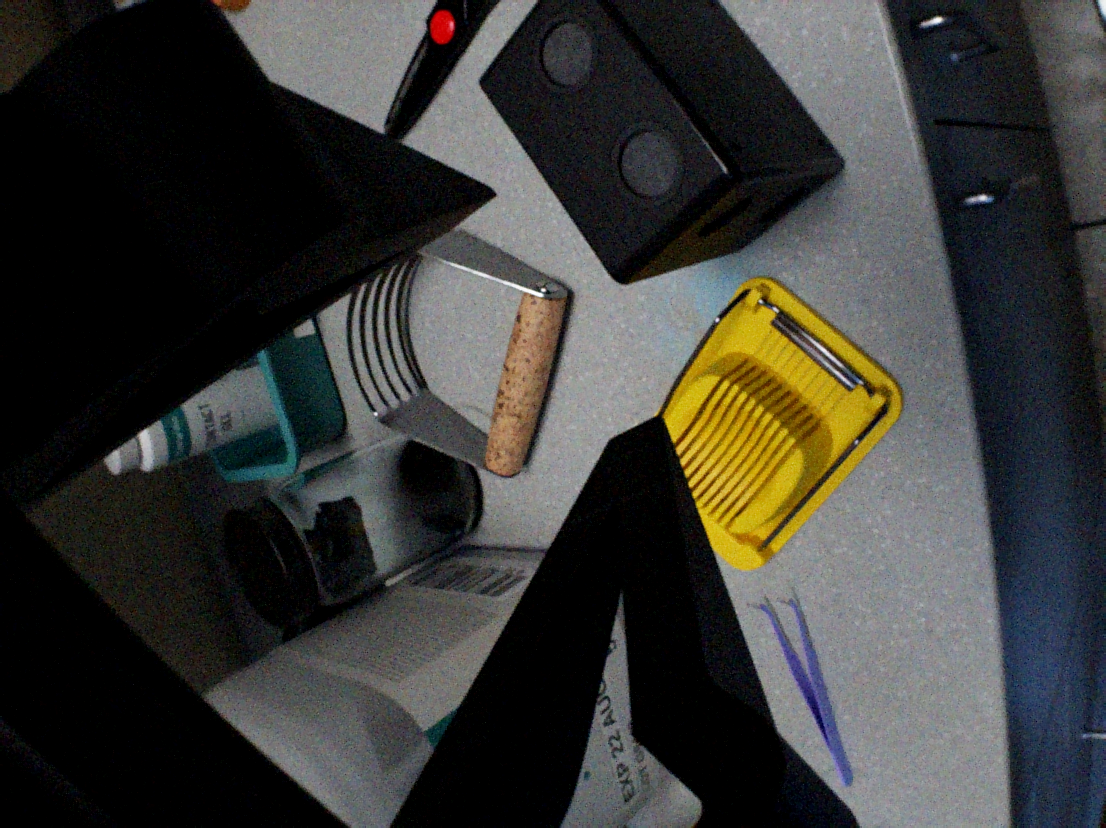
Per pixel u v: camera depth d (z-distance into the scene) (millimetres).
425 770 97
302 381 559
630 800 427
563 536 119
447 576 476
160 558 650
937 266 298
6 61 572
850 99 301
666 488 112
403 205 80
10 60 575
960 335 301
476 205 109
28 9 586
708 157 241
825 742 383
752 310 346
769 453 339
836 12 293
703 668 81
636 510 112
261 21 528
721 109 256
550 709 101
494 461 459
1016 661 345
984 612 322
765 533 379
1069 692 637
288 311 91
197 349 82
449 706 349
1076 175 956
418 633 401
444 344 497
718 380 344
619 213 268
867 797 387
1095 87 905
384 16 450
